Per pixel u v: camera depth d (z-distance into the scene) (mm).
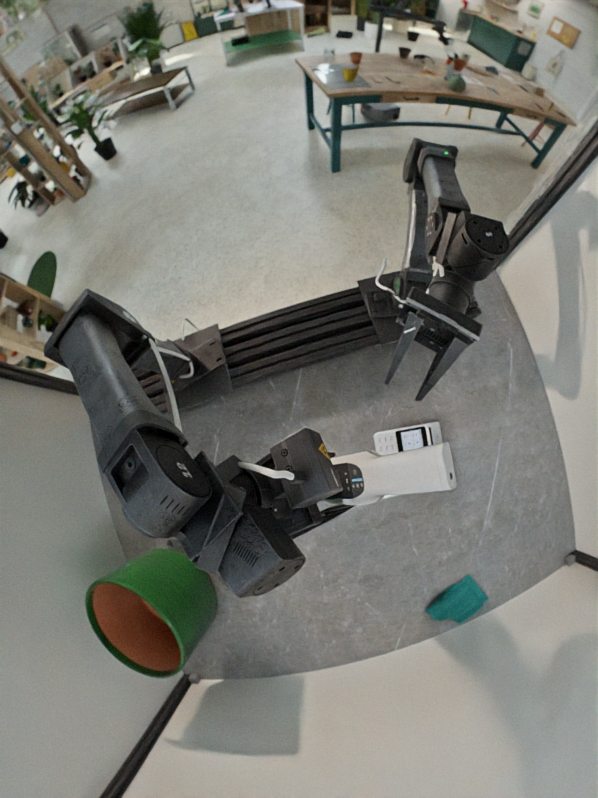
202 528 214
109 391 206
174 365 528
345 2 2594
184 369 583
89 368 216
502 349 752
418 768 222
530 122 2155
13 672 145
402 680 503
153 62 2200
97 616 391
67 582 420
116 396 204
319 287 1741
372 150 1938
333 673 597
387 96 1231
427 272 560
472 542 679
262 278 1752
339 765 269
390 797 166
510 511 689
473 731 271
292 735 374
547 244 542
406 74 1197
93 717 231
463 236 286
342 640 641
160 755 257
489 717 289
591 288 463
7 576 267
